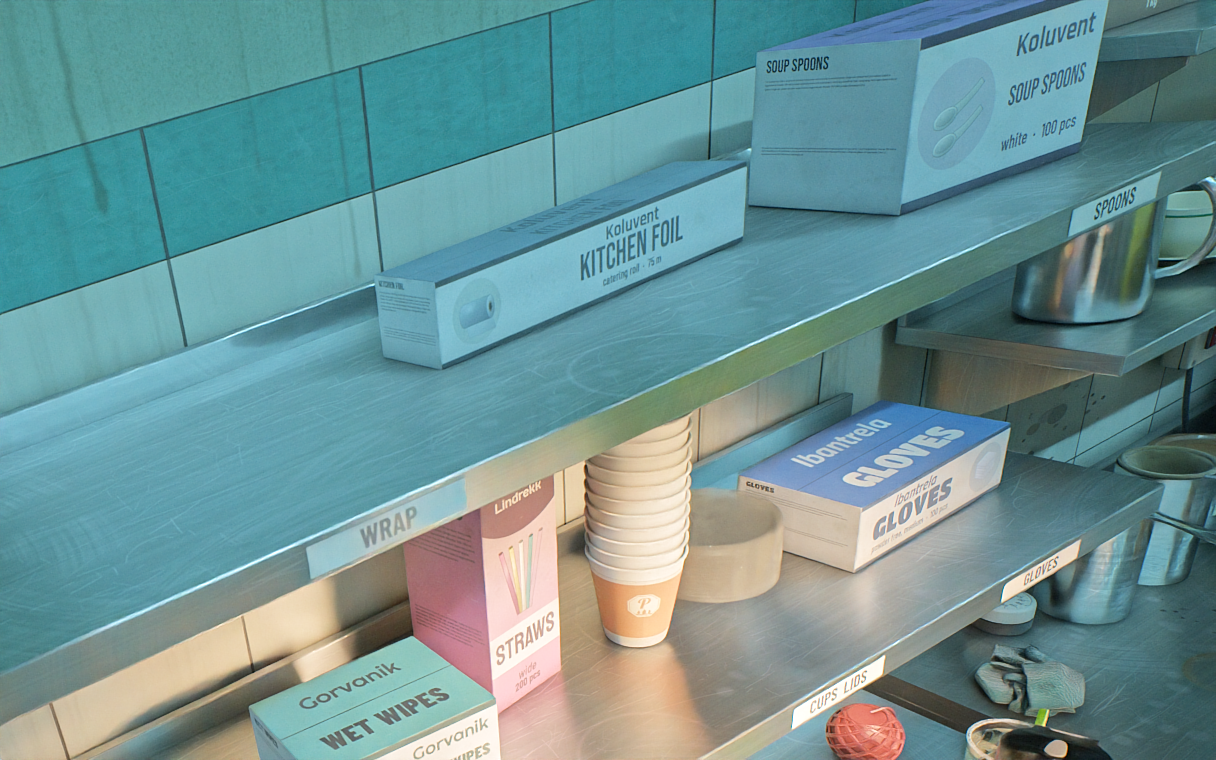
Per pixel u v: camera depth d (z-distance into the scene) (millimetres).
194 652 929
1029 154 811
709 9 921
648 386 612
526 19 844
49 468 722
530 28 849
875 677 842
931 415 1019
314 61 779
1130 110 1248
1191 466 1354
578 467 1056
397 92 818
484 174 880
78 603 533
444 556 837
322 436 659
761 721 796
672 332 681
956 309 1184
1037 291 1096
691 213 782
